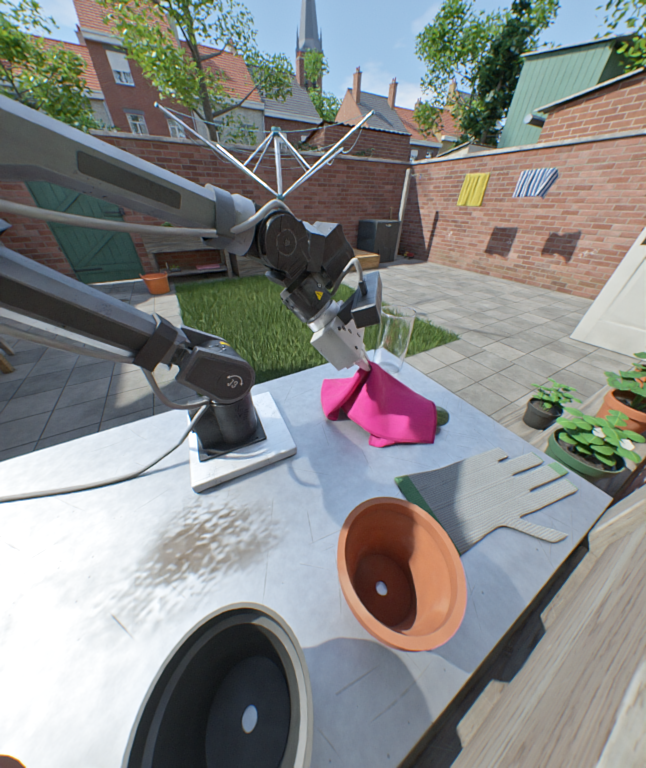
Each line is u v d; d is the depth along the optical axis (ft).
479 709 0.672
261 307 10.378
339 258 1.077
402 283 14.268
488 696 0.690
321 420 1.438
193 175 12.989
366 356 1.314
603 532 0.927
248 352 7.438
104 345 0.717
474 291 13.113
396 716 0.615
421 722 0.608
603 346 8.051
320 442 1.308
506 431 1.382
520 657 0.749
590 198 11.345
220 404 1.064
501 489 1.084
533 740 0.435
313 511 1.017
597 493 1.092
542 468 1.171
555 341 8.469
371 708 0.624
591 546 0.974
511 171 13.536
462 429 1.391
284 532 0.952
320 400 1.582
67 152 0.515
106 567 0.857
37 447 4.683
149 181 0.610
